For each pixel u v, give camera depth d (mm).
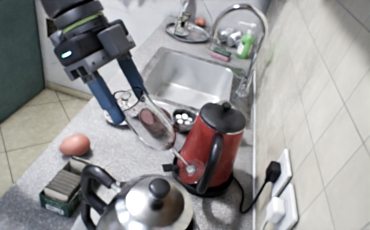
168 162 809
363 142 369
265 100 998
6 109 1976
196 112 1026
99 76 376
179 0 1741
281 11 1206
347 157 394
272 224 590
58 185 600
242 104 1144
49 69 2267
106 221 321
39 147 1878
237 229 686
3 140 1860
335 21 585
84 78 376
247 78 1151
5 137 1881
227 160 686
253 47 1690
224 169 703
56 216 612
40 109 2167
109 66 2134
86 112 900
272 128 805
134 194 316
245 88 1117
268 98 962
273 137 769
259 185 763
